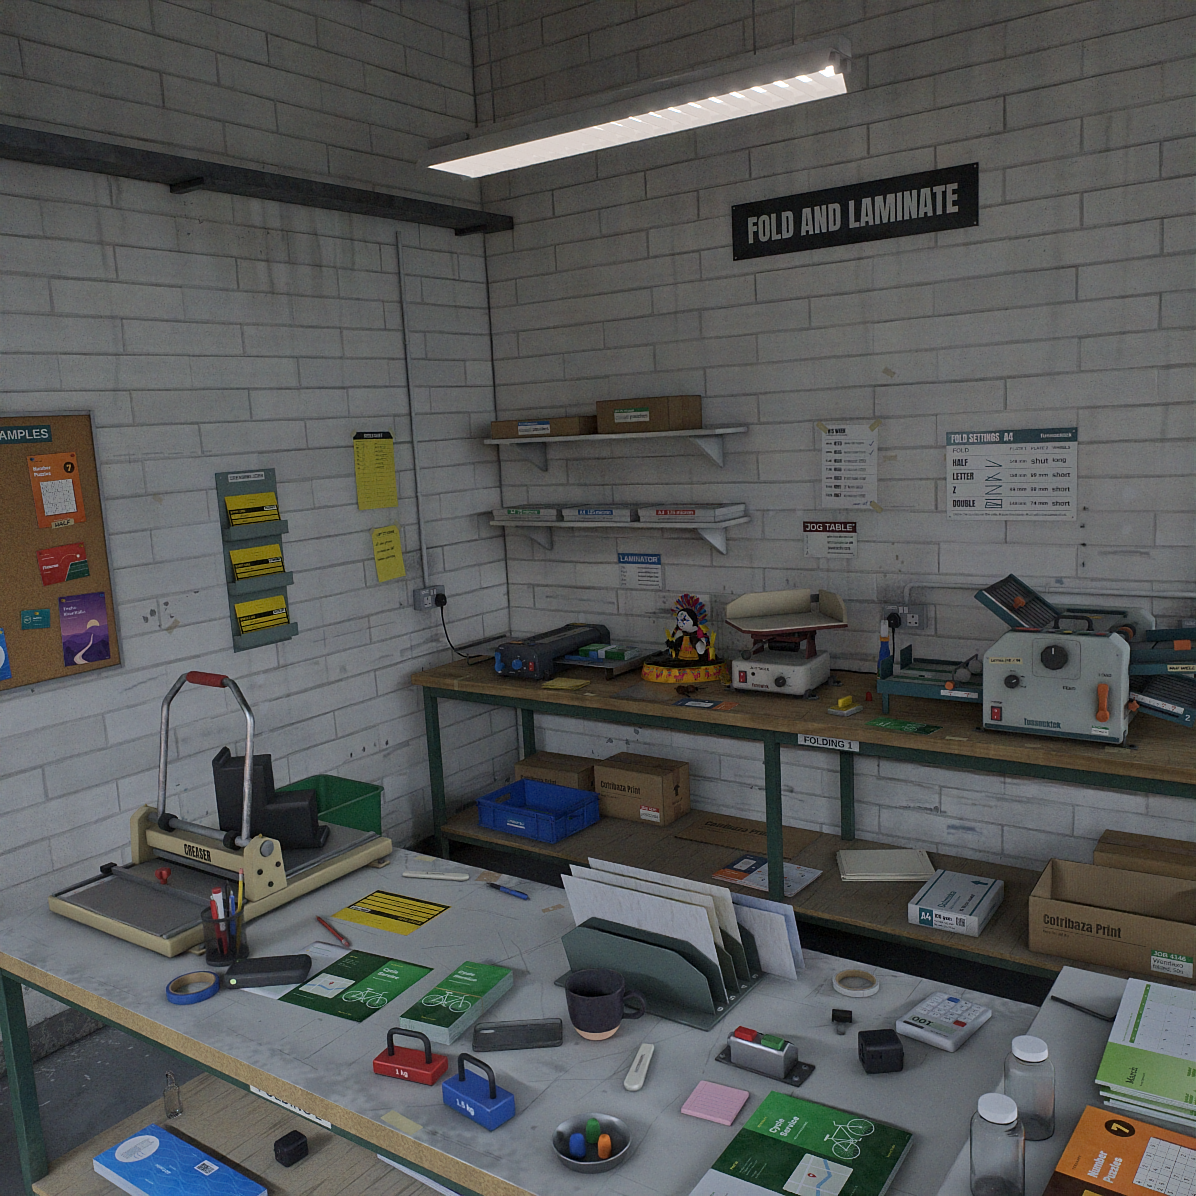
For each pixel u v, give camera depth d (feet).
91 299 11.042
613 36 14.035
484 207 15.639
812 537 13.539
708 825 14.172
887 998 6.250
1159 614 11.455
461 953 7.067
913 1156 4.928
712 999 6.300
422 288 14.788
